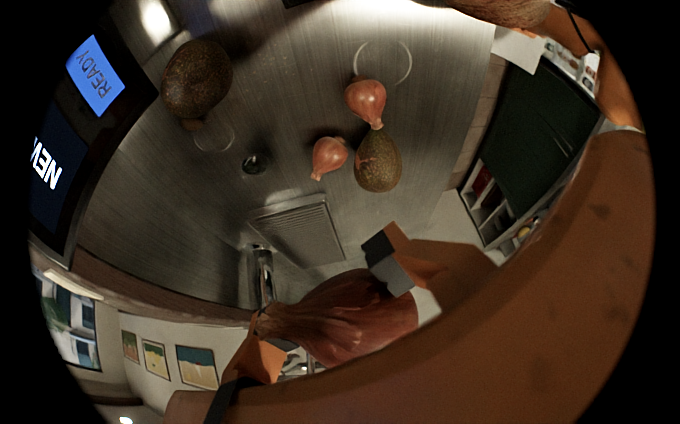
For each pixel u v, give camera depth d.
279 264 0.710
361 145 0.286
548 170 0.860
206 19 0.097
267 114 0.233
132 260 0.180
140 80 0.078
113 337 1.390
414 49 0.182
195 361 1.578
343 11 0.133
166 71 0.091
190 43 0.091
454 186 2.299
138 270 0.187
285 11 0.122
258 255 0.524
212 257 0.414
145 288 0.161
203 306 0.273
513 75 0.835
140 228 0.212
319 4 0.122
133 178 0.203
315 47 0.169
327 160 0.271
